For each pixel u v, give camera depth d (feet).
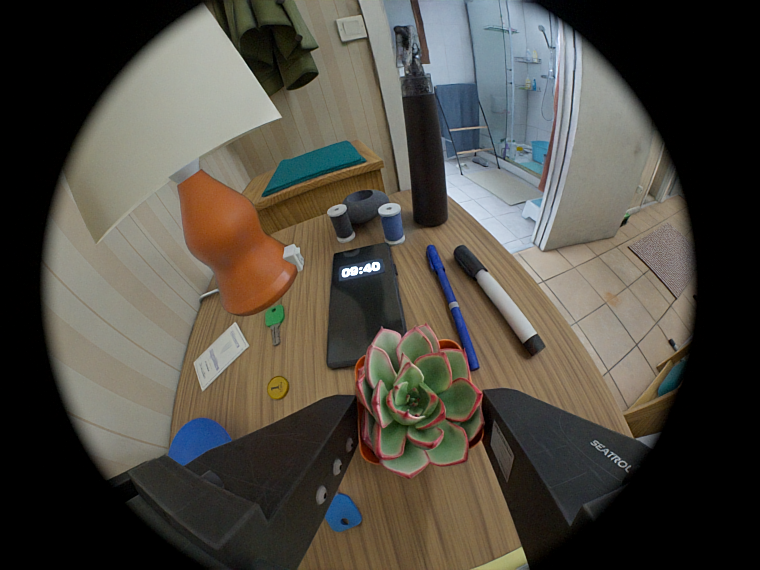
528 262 3.635
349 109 1.744
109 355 0.407
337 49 1.281
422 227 0.923
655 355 1.617
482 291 0.641
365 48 1.309
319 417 0.243
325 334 0.671
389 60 1.401
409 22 3.837
